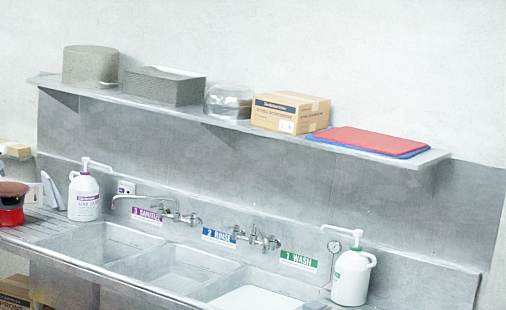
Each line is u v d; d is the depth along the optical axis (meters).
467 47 3.830
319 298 4.200
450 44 3.866
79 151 5.136
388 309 4.141
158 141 4.817
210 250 4.679
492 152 3.865
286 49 4.295
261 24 4.340
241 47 4.426
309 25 4.205
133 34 4.764
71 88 4.613
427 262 4.093
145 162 4.894
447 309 4.087
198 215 4.735
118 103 4.461
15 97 5.325
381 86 4.075
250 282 4.527
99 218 5.015
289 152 4.399
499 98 3.802
